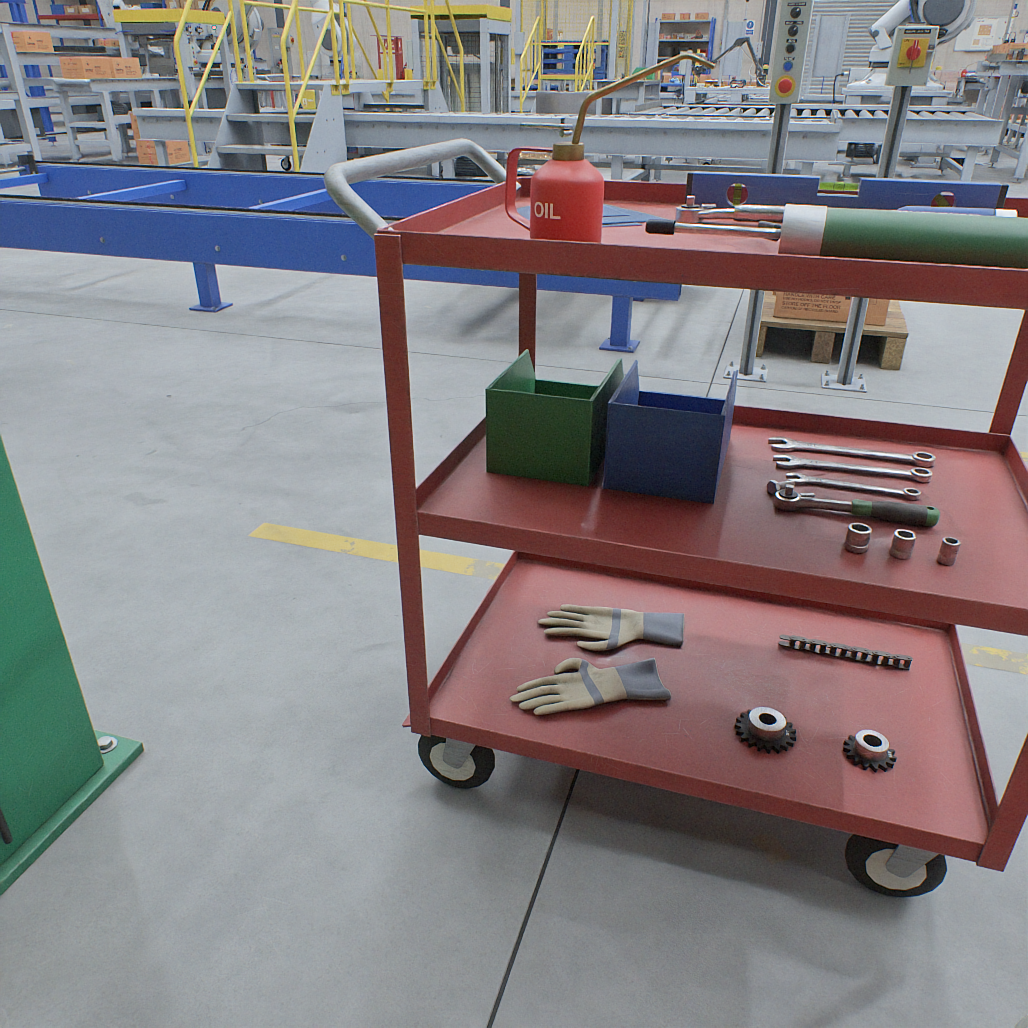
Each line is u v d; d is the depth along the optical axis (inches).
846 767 44.81
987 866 39.30
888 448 50.00
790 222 32.71
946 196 44.34
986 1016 39.24
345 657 62.82
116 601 69.25
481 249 33.31
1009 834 38.11
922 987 40.46
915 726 47.61
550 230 35.29
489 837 48.23
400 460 38.96
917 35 93.37
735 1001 39.83
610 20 503.47
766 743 45.98
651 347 132.13
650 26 549.18
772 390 114.81
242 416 105.68
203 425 103.01
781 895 44.92
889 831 40.31
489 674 51.54
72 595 70.01
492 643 54.31
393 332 36.02
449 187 179.19
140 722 56.55
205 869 46.25
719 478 45.56
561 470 45.38
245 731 55.82
